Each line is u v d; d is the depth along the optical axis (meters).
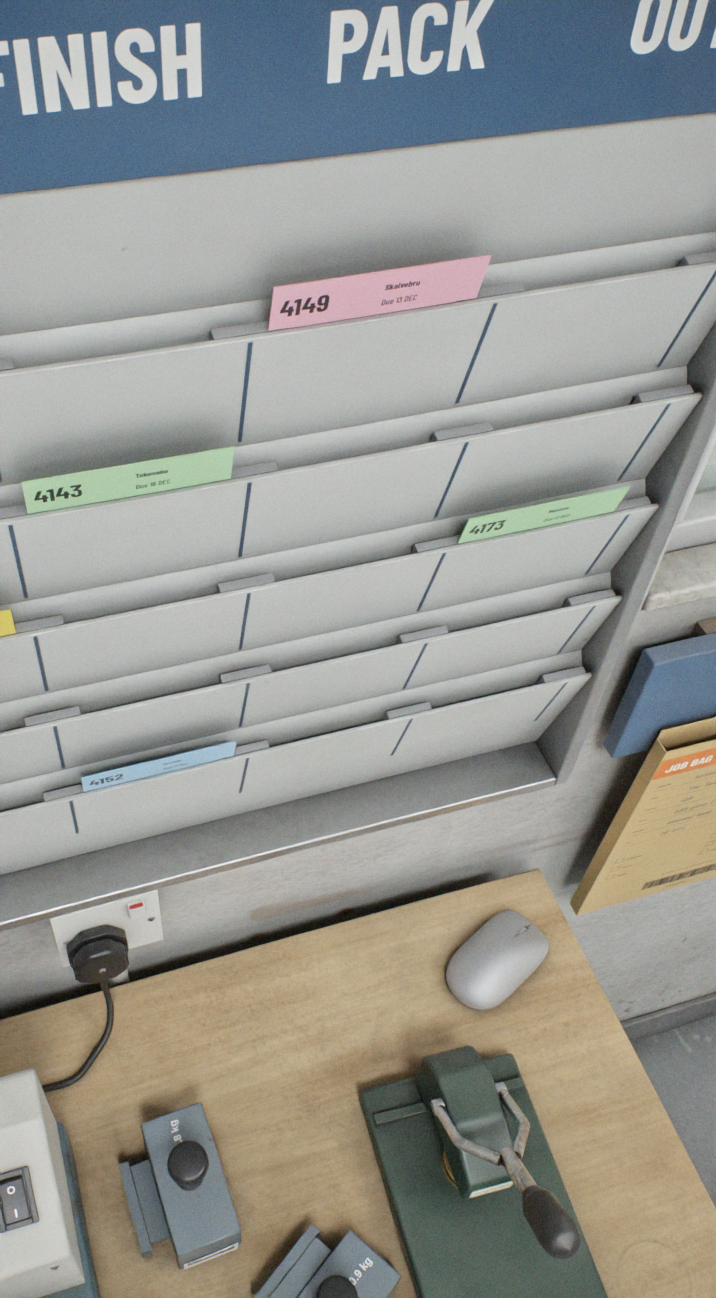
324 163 0.440
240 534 0.593
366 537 0.635
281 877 1.023
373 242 0.486
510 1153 0.797
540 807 1.078
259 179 0.437
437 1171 0.900
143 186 0.424
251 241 0.465
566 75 0.439
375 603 0.672
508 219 0.498
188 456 0.521
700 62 0.452
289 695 0.711
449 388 0.565
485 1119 0.855
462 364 0.550
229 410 0.528
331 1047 0.984
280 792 0.827
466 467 0.599
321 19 0.394
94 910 0.881
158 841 0.830
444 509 0.635
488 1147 0.850
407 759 0.846
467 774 0.880
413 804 0.860
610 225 0.522
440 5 0.403
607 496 0.641
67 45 0.375
